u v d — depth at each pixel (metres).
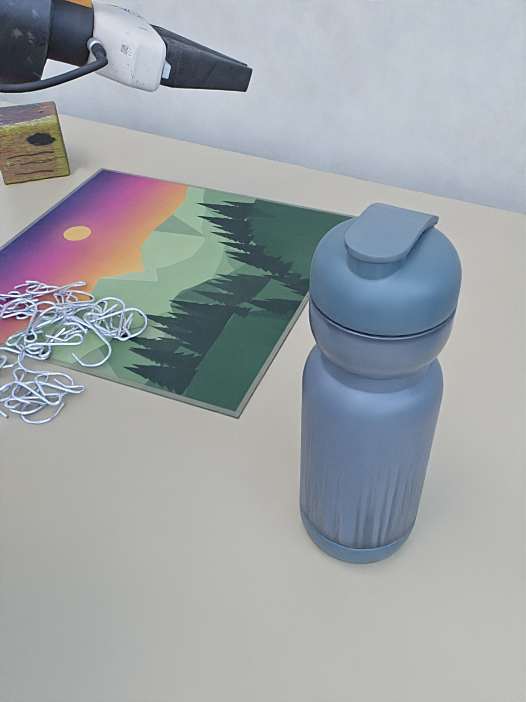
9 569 0.424
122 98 0.947
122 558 0.428
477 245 0.688
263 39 0.797
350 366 0.311
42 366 0.564
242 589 0.410
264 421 0.513
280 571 0.419
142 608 0.403
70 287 0.629
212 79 0.564
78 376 0.554
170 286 0.642
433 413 0.339
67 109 1.007
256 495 0.462
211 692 0.366
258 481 0.471
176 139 0.891
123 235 0.711
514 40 0.675
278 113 0.846
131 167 0.833
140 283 0.646
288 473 0.475
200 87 0.561
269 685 0.368
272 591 0.409
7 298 0.631
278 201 0.759
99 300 0.599
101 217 0.740
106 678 0.373
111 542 0.437
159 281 0.648
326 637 0.387
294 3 0.755
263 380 0.546
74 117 0.950
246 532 0.440
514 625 0.391
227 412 0.517
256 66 0.822
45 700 0.365
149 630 0.392
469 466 0.477
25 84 0.467
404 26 0.715
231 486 0.468
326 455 0.356
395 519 0.384
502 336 0.581
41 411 0.525
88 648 0.385
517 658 0.377
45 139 0.782
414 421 0.331
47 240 0.707
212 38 0.827
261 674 0.373
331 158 0.850
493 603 0.401
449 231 0.709
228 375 0.548
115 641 0.388
